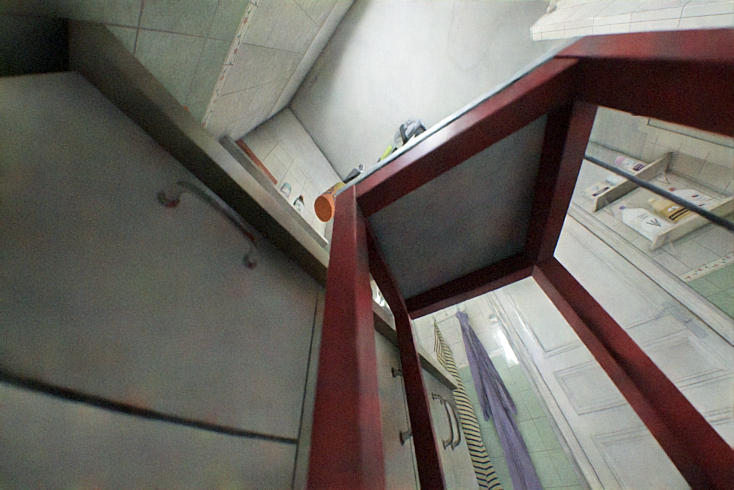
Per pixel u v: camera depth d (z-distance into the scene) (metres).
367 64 1.533
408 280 0.421
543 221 0.289
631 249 1.208
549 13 0.906
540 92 0.183
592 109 0.190
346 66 1.540
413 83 1.612
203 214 0.218
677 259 1.044
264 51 0.569
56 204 0.121
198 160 0.219
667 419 0.176
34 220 0.110
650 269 1.110
